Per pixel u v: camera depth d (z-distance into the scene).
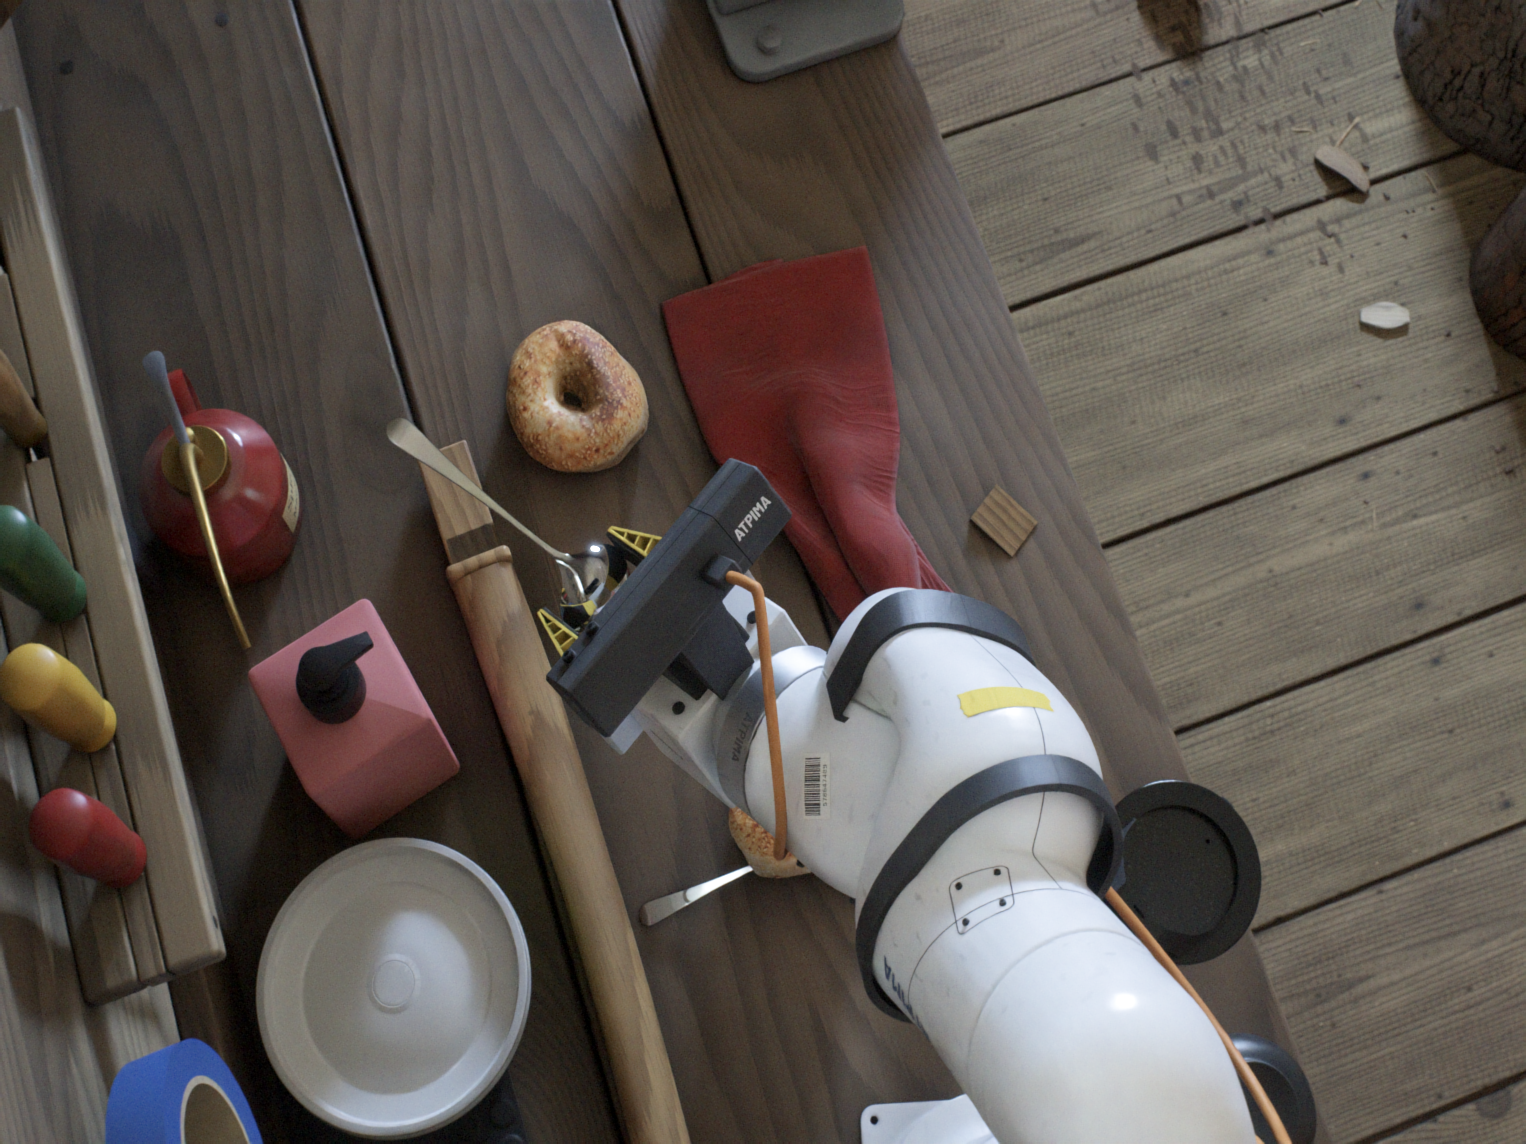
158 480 1.107
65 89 1.274
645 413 1.196
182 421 1.081
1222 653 2.097
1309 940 2.009
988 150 2.275
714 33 1.300
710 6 1.292
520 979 1.047
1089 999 0.599
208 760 1.143
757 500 0.817
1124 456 2.164
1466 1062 1.975
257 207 1.252
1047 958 0.623
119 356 1.218
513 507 1.195
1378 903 2.022
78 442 0.903
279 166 1.261
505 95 1.281
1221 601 2.115
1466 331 2.221
